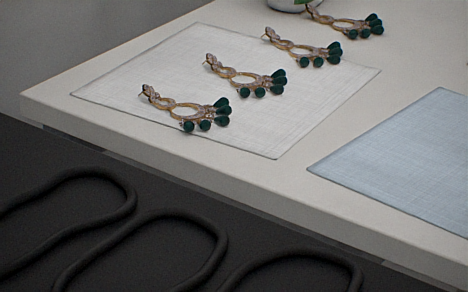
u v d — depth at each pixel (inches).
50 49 40.32
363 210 29.20
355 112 34.54
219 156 31.61
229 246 21.82
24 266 20.83
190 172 31.66
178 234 22.14
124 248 21.61
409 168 31.24
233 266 21.19
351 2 43.50
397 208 29.26
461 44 39.98
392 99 35.50
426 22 41.84
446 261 27.40
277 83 35.82
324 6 42.97
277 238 22.14
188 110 34.08
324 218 29.28
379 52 38.99
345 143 32.62
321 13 42.27
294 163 31.40
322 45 39.38
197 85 35.79
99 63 37.24
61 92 35.08
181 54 38.00
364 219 28.79
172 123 33.25
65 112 33.95
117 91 35.14
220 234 21.80
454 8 43.35
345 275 21.05
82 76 36.24
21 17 38.47
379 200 29.59
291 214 29.93
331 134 33.11
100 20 42.24
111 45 43.30
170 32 39.96
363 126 33.68
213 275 20.90
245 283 20.70
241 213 22.96
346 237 29.07
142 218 22.26
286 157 31.70
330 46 38.61
